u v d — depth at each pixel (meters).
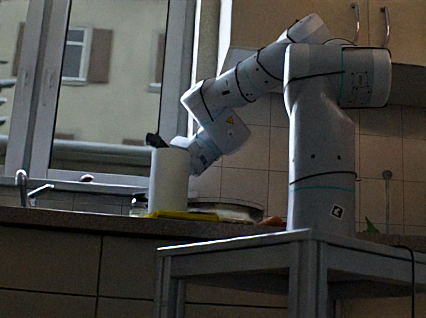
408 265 1.202
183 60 2.703
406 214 2.345
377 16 2.170
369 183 2.362
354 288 1.495
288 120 2.395
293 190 1.339
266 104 2.403
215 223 1.643
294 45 1.410
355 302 1.659
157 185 1.865
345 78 1.376
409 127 2.436
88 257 1.624
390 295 1.424
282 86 2.365
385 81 1.374
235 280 1.373
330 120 1.343
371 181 2.365
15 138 2.526
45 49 2.637
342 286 1.520
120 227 1.617
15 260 1.603
